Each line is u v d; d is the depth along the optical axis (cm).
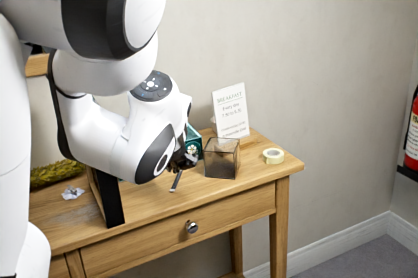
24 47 32.4
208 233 106.4
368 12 146.9
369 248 193.7
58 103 59.8
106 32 28.3
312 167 163.8
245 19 126.0
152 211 94.0
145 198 98.8
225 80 130.8
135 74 47.4
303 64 142.5
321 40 142.2
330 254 187.9
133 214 93.5
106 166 65.8
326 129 159.4
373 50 154.9
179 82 123.8
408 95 172.9
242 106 116.7
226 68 129.3
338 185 175.0
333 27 142.4
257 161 111.2
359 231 191.4
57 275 90.9
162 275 149.3
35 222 93.0
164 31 116.0
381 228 198.6
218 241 155.6
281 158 109.3
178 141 77.0
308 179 165.3
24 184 32.2
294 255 177.4
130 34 29.8
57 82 54.5
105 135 64.9
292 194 164.4
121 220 90.0
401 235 193.8
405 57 164.1
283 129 149.5
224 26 123.7
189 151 110.9
